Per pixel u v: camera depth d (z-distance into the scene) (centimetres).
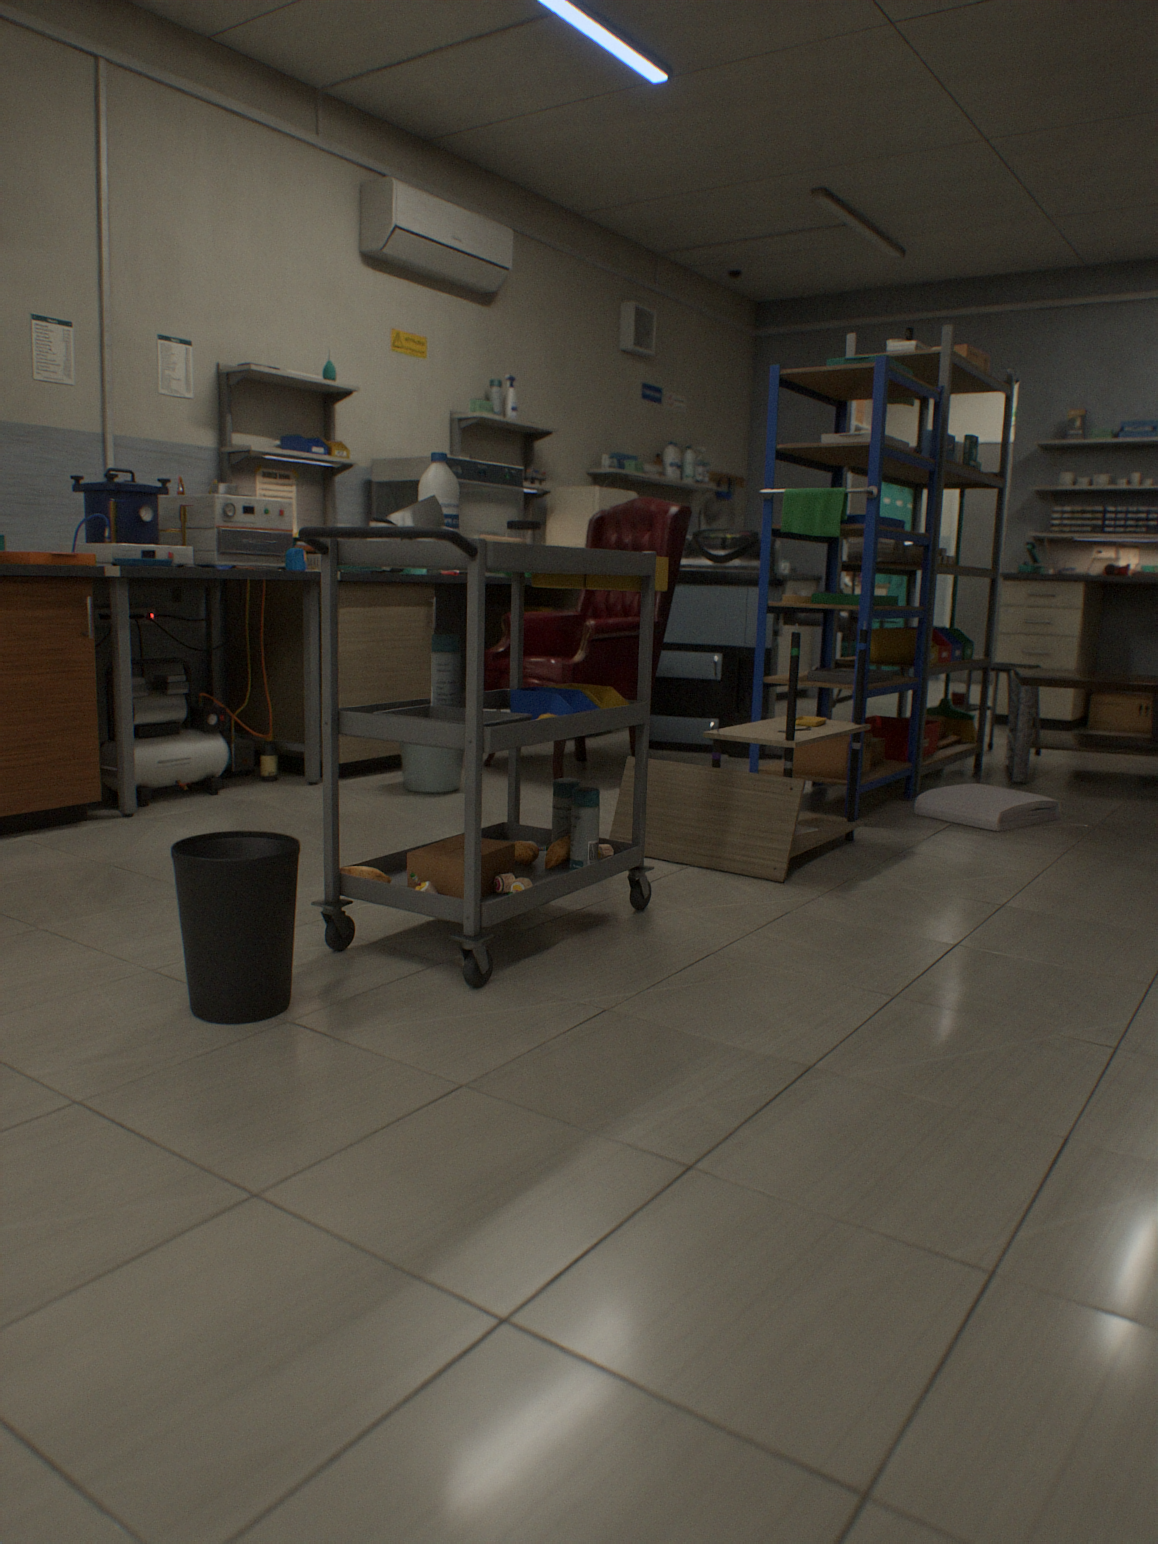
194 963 191.8
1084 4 361.7
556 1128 160.0
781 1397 107.2
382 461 489.7
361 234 479.0
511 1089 171.9
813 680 380.0
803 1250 131.8
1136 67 404.2
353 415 490.2
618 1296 122.3
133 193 391.3
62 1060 176.2
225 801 379.4
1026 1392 108.3
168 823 344.2
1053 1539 90.7
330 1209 137.4
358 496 498.7
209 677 438.1
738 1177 148.0
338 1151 151.9
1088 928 263.3
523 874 250.1
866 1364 112.1
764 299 772.0
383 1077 174.6
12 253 359.4
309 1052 182.8
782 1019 203.0
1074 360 668.4
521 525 217.1
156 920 248.6
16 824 324.6
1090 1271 128.5
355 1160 149.3
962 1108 169.6
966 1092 175.0
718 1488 95.8
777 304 771.1
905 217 587.5
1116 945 250.9
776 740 301.7
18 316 363.9
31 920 245.4
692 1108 167.4
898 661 426.3
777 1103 169.7
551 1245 131.5
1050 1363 112.5
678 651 514.1
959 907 278.5
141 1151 149.4
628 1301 121.4
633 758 328.9
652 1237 133.7
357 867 231.4
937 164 510.9
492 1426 102.4
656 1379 109.3
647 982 220.1
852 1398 107.2
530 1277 125.2
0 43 346.2
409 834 339.7
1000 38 388.4
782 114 462.9
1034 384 683.3
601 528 474.9
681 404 714.5
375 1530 90.3
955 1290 124.6
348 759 422.3
